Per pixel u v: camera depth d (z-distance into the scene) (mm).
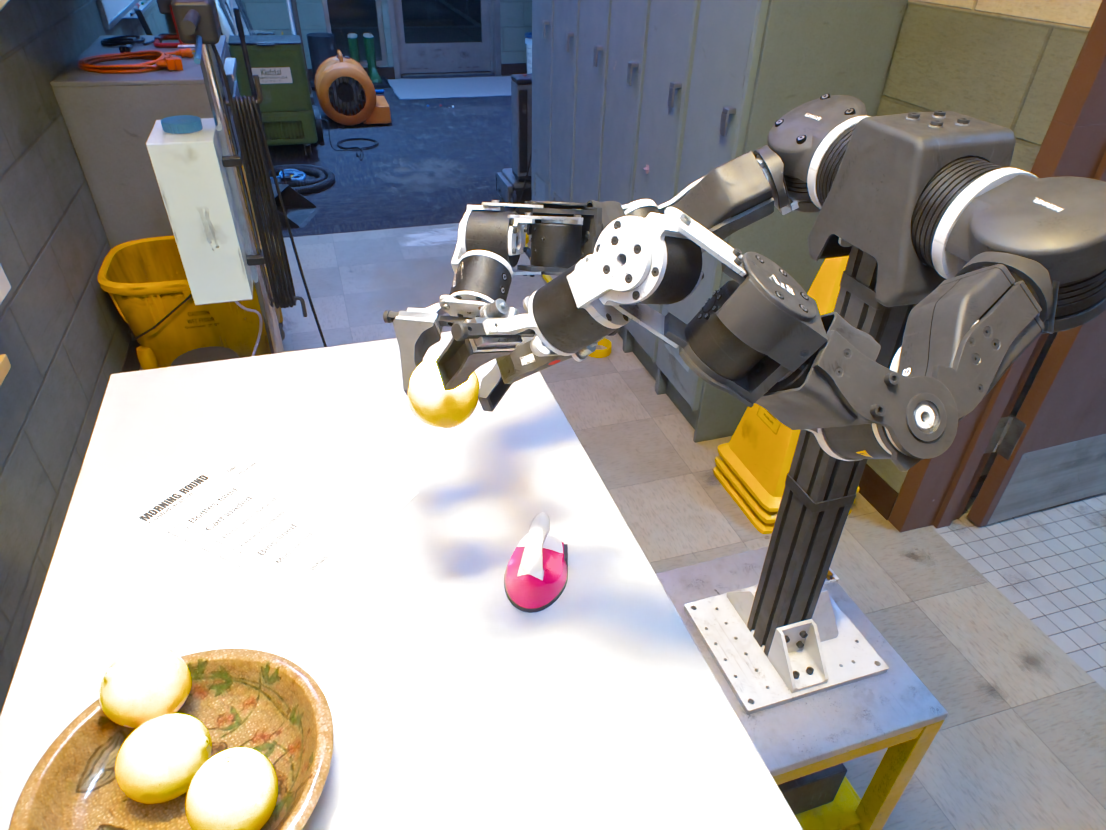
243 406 1072
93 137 2340
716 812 610
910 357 577
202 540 849
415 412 642
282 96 4425
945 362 543
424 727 665
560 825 598
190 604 773
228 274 1888
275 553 834
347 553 837
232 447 991
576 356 593
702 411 2264
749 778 634
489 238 731
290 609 771
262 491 920
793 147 799
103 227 2502
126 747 558
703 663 728
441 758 642
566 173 3047
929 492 1952
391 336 2852
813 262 2064
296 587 794
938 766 1476
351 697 688
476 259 710
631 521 2030
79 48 2611
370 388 1119
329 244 3582
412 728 664
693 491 2140
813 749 991
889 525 2044
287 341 2799
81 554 828
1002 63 1514
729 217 842
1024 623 1777
